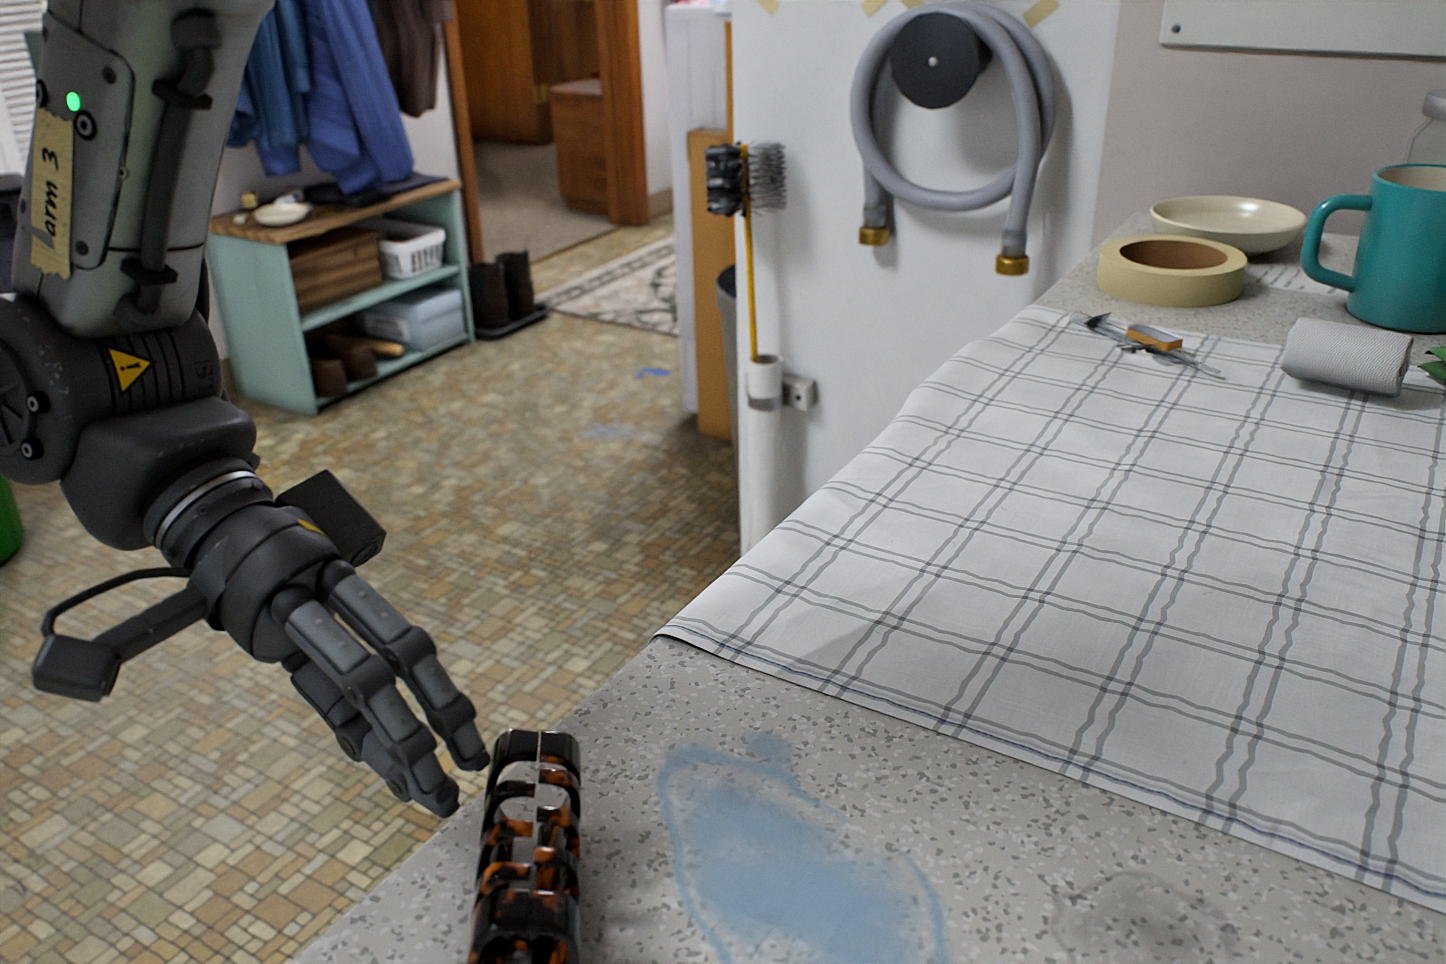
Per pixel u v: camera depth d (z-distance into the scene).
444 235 3.106
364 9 2.682
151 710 1.840
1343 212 1.042
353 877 1.520
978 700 0.451
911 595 0.518
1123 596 0.511
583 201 4.511
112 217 0.339
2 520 2.224
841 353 1.425
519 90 5.575
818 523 0.573
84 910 1.482
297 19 2.537
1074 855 0.381
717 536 2.281
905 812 0.400
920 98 1.160
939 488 0.607
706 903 0.365
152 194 0.334
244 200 2.820
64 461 0.359
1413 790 0.402
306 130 2.667
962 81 1.131
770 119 1.350
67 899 1.499
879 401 1.424
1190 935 0.351
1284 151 1.047
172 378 0.381
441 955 0.352
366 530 0.385
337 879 1.518
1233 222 1.003
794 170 1.360
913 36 1.139
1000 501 0.593
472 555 2.240
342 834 1.590
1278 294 0.867
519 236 4.234
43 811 1.644
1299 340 0.687
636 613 2.050
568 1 6.135
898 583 0.527
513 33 5.460
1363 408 0.681
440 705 0.343
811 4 1.269
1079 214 1.206
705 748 0.432
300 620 0.339
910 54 1.148
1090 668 0.466
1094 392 0.710
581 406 2.859
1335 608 0.499
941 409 0.690
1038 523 0.572
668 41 2.392
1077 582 0.522
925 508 0.588
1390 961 0.341
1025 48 1.133
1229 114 1.059
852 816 0.399
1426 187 0.812
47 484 2.553
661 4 4.129
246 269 2.747
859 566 0.541
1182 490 0.596
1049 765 0.418
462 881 0.377
